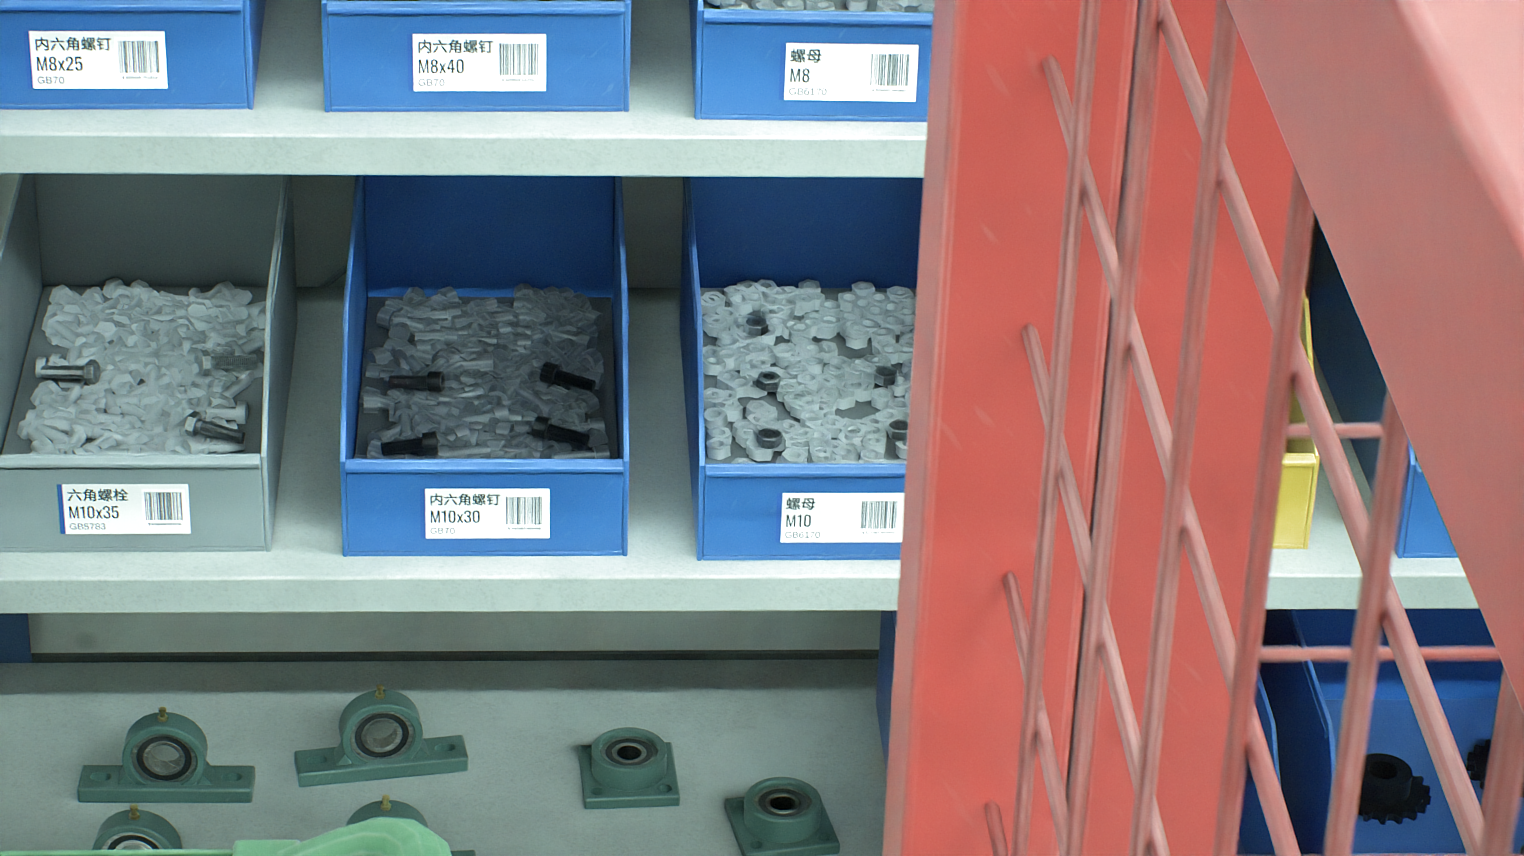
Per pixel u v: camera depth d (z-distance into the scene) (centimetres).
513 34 233.3
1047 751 58.6
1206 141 43.1
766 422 259.7
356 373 263.3
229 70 233.7
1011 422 61.8
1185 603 64.2
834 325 272.6
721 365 266.7
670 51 245.4
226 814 285.1
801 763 293.7
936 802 65.8
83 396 261.0
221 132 232.1
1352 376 269.4
